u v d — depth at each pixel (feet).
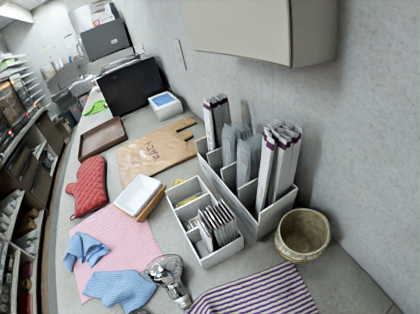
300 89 0.832
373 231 0.704
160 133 2.333
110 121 2.982
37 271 3.345
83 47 4.448
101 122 3.208
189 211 1.308
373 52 0.417
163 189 1.522
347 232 0.897
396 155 0.496
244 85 1.257
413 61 0.301
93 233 1.392
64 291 0.993
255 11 0.466
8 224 3.100
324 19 0.434
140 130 2.589
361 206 0.748
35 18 6.152
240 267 1.048
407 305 0.483
